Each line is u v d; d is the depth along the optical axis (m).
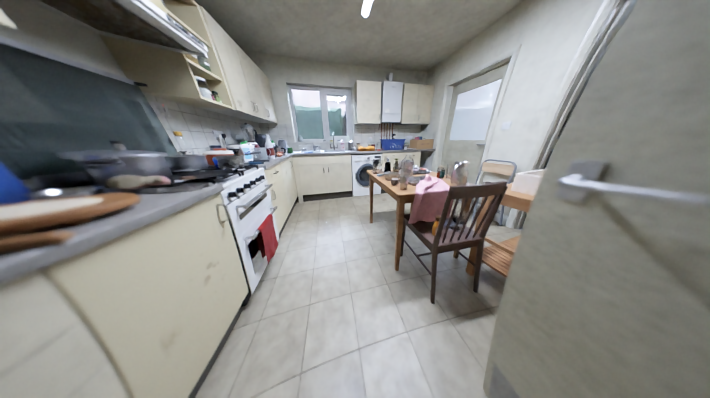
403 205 1.129
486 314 1.036
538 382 0.568
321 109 3.017
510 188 1.100
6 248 0.377
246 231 1.029
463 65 2.417
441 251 1.012
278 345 0.898
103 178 0.781
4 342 0.376
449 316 1.013
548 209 0.467
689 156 0.329
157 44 1.042
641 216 0.364
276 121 2.709
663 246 0.353
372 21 1.846
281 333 0.945
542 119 1.644
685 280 0.346
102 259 0.459
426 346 0.880
